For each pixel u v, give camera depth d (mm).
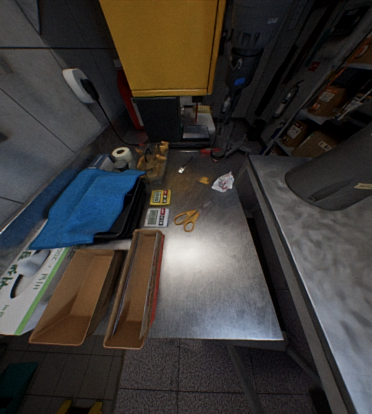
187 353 694
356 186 248
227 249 256
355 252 249
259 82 2156
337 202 288
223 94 2344
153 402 594
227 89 2267
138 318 177
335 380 162
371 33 647
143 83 303
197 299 206
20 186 233
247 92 2303
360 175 234
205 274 229
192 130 514
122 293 179
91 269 219
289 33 1493
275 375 638
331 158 272
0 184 207
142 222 299
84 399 601
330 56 1056
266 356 680
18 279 202
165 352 698
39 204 252
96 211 255
